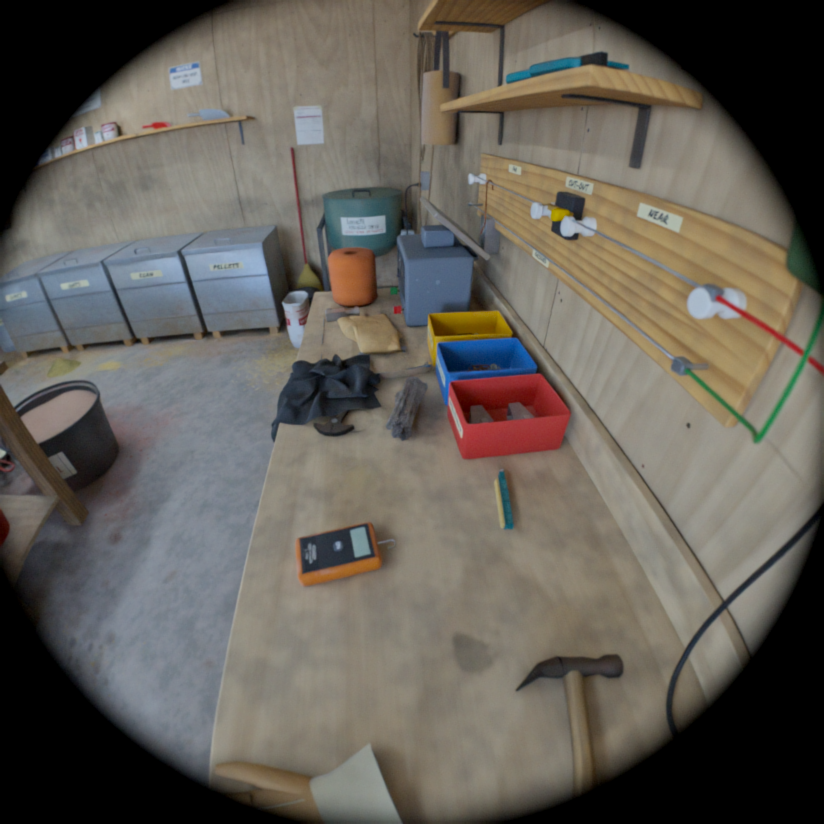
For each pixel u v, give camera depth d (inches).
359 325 42.19
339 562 20.58
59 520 64.24
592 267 24.43
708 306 13.32
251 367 106.80
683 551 17.72
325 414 31.84
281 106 106.29
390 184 123.45
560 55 25.14
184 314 115.55
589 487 25.80
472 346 36.17
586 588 20.05
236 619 19.08
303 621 19.08
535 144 32.05
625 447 23.58
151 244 113.01
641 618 18.42
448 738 14.75
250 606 19.68
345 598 20.11
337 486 26.44
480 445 27.42
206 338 122.31
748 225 13.26
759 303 12.70
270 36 93.93
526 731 14.77
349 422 31.99
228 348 116.25
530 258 36.12
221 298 113.79
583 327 27.72
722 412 15.04
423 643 18.15
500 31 34.58
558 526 23.40
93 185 111.55
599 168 23.28
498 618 19.03
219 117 100.85
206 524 64.80
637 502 21.15
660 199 17.62
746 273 13.12
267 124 108.90
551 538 22.74
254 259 107.80
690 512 18.03
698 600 16.17
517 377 30.88
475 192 52.31
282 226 128.34
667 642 17.24
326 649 17.95
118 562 58.10
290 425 31.83
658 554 19.29
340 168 119.05
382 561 21.86
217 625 50.76
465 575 21.04
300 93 104.70
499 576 20.92
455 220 66.06
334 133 112.57
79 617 49.78
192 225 124.55
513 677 16.68
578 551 21.93
